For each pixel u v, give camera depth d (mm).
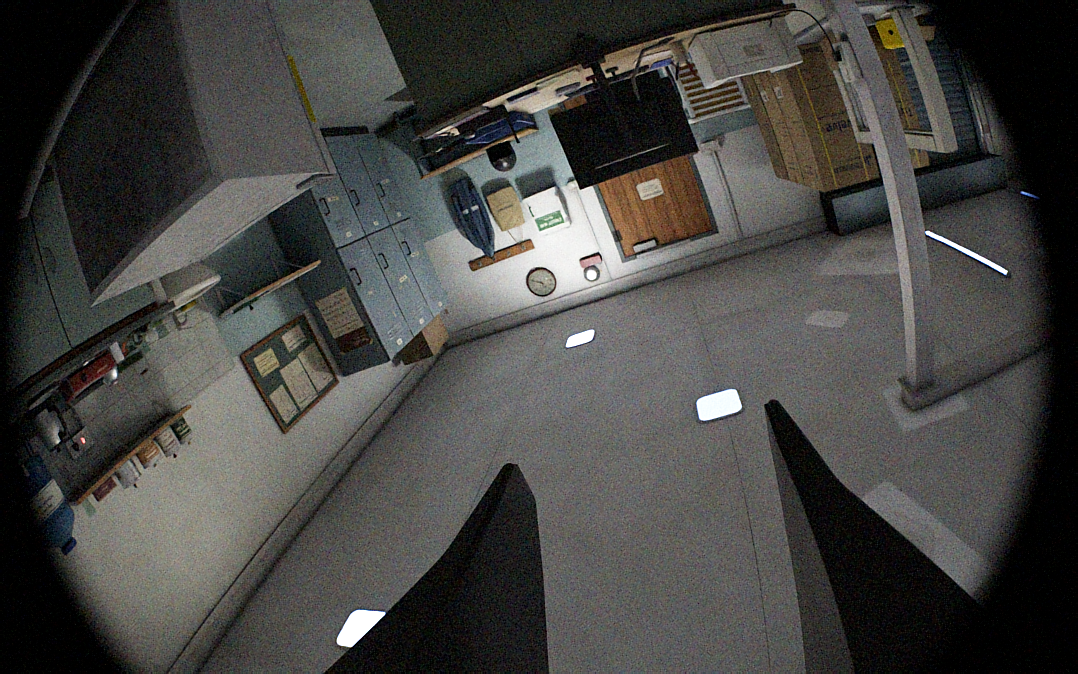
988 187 2683
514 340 4299
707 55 1290
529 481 2218
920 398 1385
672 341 2983
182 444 1848
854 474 1345
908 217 1168
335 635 1592
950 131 1183
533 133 3902
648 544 1548
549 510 1957
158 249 666
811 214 3637
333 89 2459
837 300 2488
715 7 1164
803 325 2427
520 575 90
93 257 608
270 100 754
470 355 4411
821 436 1608
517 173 4078
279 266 3003
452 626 67
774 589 1126
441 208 4346
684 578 1336
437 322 4145
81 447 1328
